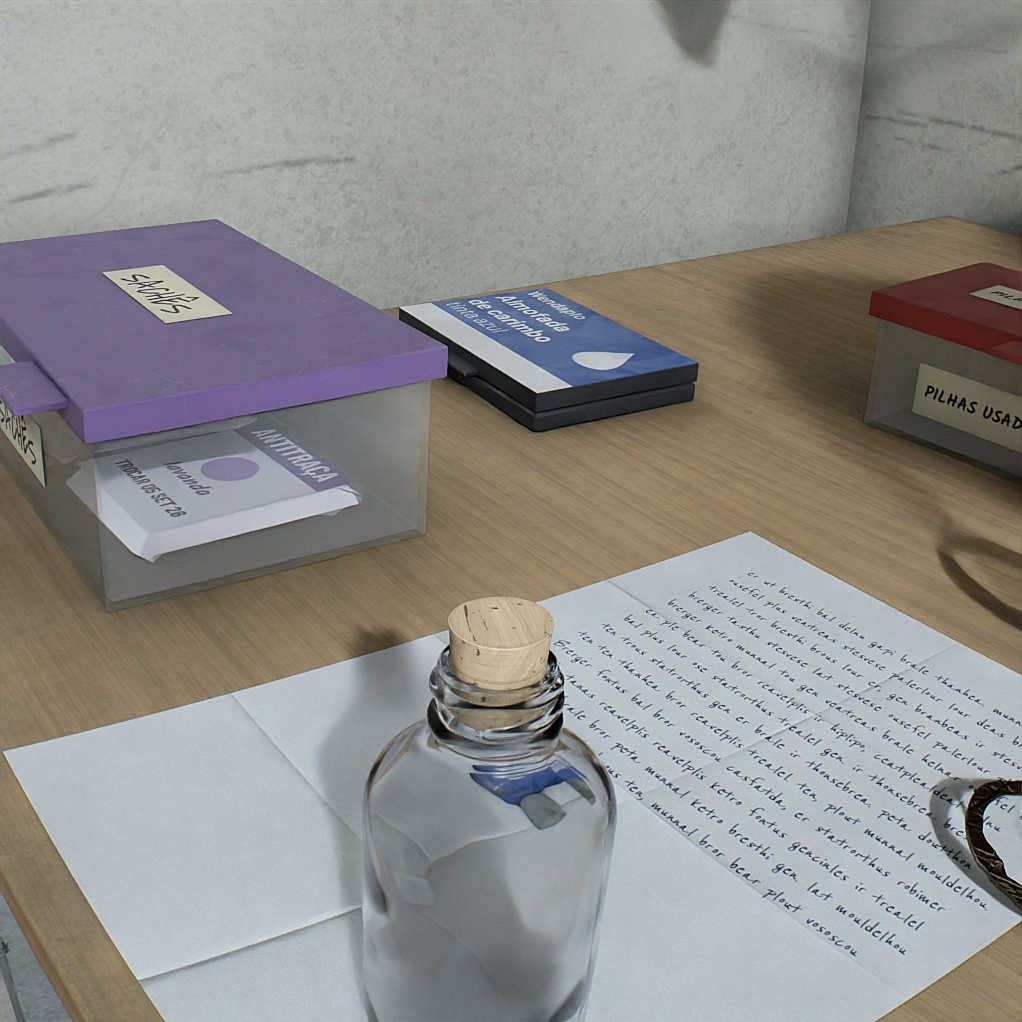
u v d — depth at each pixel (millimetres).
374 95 710
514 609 188
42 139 613
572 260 818
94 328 386
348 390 369
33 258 455
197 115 655
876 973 220
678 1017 211
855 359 576
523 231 791
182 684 316
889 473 457
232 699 311
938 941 228
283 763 287
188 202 664
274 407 357
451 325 551
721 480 450
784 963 225
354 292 735
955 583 378
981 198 857
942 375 470
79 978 212
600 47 788
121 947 222
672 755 295
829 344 595
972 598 369
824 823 269
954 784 281
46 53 604
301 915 237
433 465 454
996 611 361
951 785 281
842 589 375
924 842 260
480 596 368
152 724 298
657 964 226
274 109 679
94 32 614
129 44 626
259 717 304
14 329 381
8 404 331
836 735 302
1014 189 835
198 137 659
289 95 681
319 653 335
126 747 288
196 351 371
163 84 641
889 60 909
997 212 848
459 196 758
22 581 360
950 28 862
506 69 754
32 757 280
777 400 525
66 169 624
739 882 250
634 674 330
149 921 231
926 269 726
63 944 221
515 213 784
